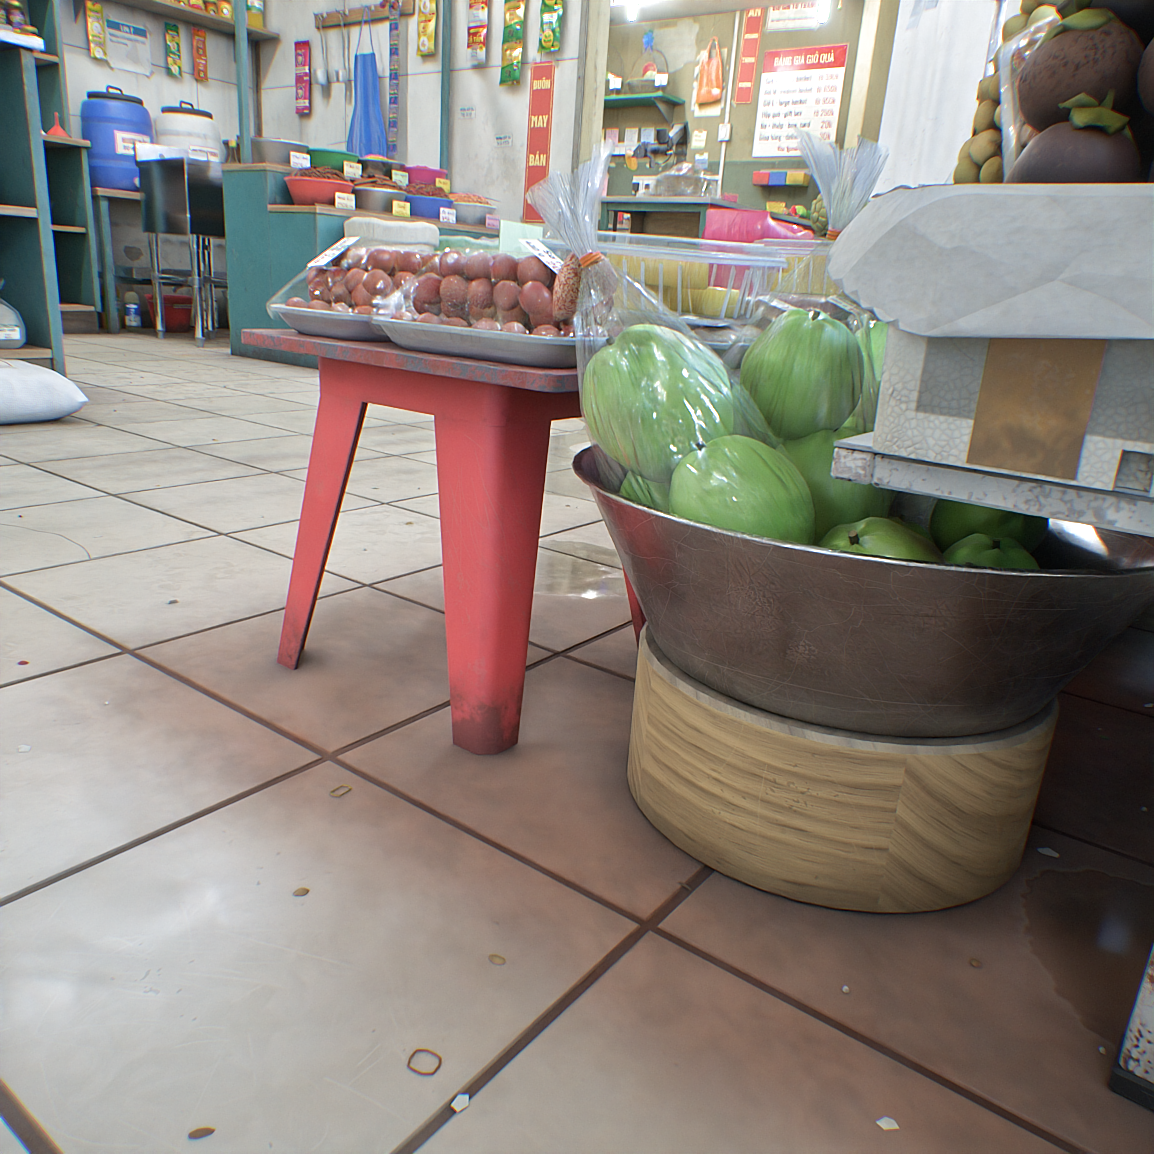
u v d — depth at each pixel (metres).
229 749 0.727
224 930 0.531
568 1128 0.422
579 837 0.644
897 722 0.545
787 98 5.877
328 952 0.520
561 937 0.545
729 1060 0.466
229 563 1.169
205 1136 0.406
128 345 3.765
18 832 0.606
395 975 0.506
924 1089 0.457
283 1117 0.418
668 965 0.528
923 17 3.780
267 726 0.770
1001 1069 0.472
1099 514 0.414
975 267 0.385
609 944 0.542
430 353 0.682
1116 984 0.539
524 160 3.928
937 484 0.453
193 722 0.765
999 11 1.290
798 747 0.560
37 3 3.874
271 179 3.334
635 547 0.577
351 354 0.702
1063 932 0.581
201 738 0.741
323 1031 0.466
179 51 4.451
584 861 0.618
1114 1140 0.436
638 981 0.514
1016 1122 0.444
